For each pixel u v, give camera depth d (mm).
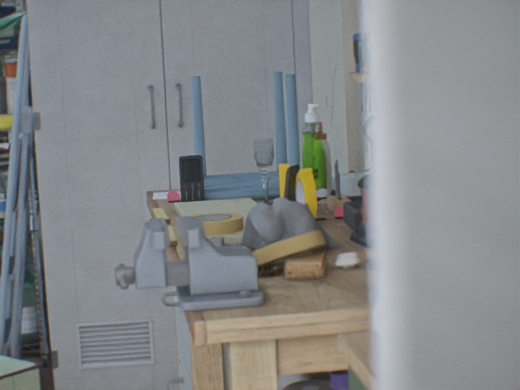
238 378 1862
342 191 2888
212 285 1923
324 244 2291
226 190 3070
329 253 2289
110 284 4165
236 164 4160
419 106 266
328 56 3558
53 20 4026
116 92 4082
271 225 2261
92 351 4196
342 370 1989
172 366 4228
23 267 4597
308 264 2062
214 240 2327
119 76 4076
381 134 545
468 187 243
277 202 2296
